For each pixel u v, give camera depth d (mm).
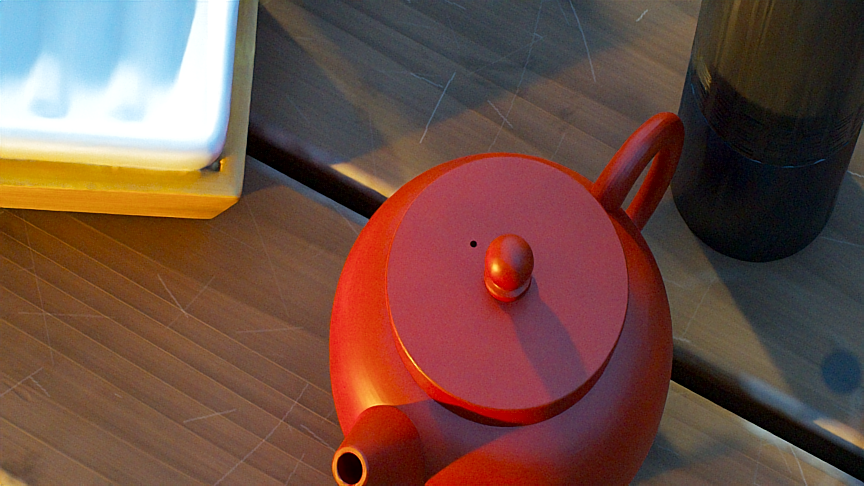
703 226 679
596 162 696
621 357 595
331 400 665
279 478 656
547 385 578
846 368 672
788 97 603
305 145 697
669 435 663
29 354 669
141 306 675
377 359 596
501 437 587
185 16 684
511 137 698
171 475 656
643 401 598
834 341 675
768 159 632
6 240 682
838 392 669
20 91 675
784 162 632
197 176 650
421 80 705
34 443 658
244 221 686
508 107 702
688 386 687
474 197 596
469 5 715
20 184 648
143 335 672
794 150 627
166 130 670
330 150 695
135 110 672
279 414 663
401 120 700
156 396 665
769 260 683
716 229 675
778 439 664
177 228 685
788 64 590
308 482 656
